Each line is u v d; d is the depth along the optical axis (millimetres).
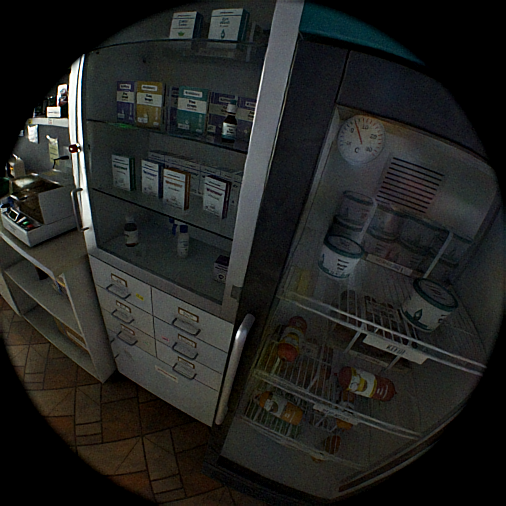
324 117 209
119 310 920
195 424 1192
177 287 711
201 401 1017
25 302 1364
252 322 350
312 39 193
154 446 1053
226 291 641
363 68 178
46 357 1273
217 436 643
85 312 931
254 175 467
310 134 220
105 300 931
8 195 1106
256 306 347
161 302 779
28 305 1393
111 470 893
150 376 1105
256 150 443
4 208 863
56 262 761
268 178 255
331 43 191
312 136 220
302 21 175
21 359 1191
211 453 747
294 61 195
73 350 1278
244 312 362
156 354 972
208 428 1188
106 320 1013
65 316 1038
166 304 773
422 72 175
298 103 211
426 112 174
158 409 1215
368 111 193
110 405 1164
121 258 763
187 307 738
